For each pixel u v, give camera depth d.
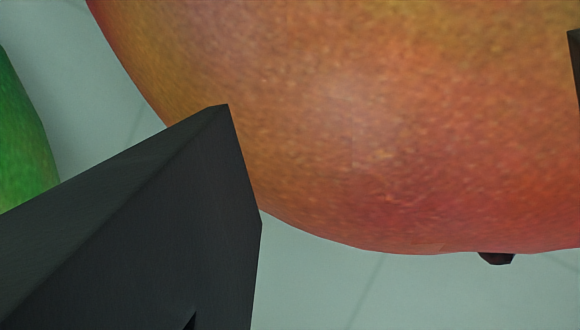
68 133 0.262
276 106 0.159
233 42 0.157
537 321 0.244
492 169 0.159
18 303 0.067
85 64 0.257
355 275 0.252
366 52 0.151
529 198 0.162
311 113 0.158
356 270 0.252
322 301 0.256
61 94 0.260
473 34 0.149
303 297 0.256
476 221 0.166
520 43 0.149
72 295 0.073
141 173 0.088
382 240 0.173
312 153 0.162
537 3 0.147
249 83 0.159
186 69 0.164
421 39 0.150
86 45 0.256
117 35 0.176
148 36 0.167
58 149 0.264
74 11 0.255
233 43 0.157
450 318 0.249
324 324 0.257
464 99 0.153
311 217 0.172
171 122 0.179
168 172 0.089
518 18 0.148
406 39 0.150
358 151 0.160
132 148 0.096
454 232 0.169
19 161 0.218
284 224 0.254
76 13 0.255
